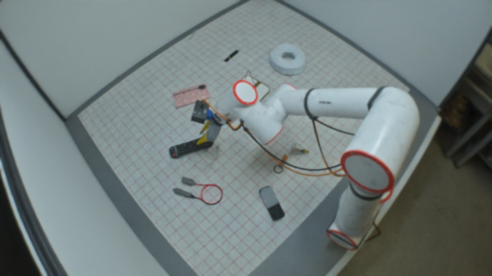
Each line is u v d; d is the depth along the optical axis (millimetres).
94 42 1144
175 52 1449
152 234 1006
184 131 1214
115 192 1089
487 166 1789
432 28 1001
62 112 1244
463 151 1879
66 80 1153
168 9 1333
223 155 1154
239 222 1021
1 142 344
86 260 401
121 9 1134
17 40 829
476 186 1717
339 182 1079
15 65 824
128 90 1340
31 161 471
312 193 1062
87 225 552
